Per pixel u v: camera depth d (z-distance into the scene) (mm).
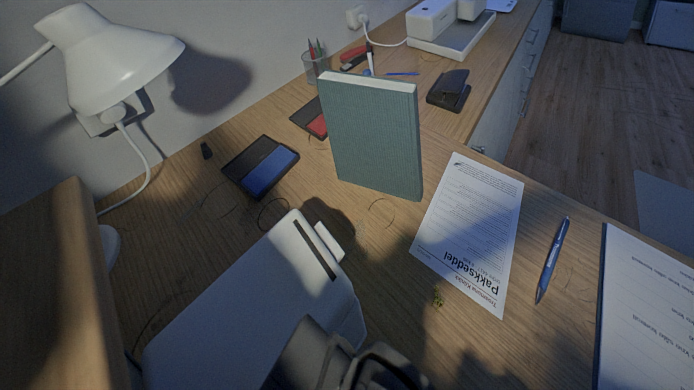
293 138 661
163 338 274
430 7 1016
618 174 1224
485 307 363
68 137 504
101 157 545
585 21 2287
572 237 429
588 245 418
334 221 478
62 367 126
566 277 386
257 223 485
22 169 466
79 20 331
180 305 390
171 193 552
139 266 438
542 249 418
